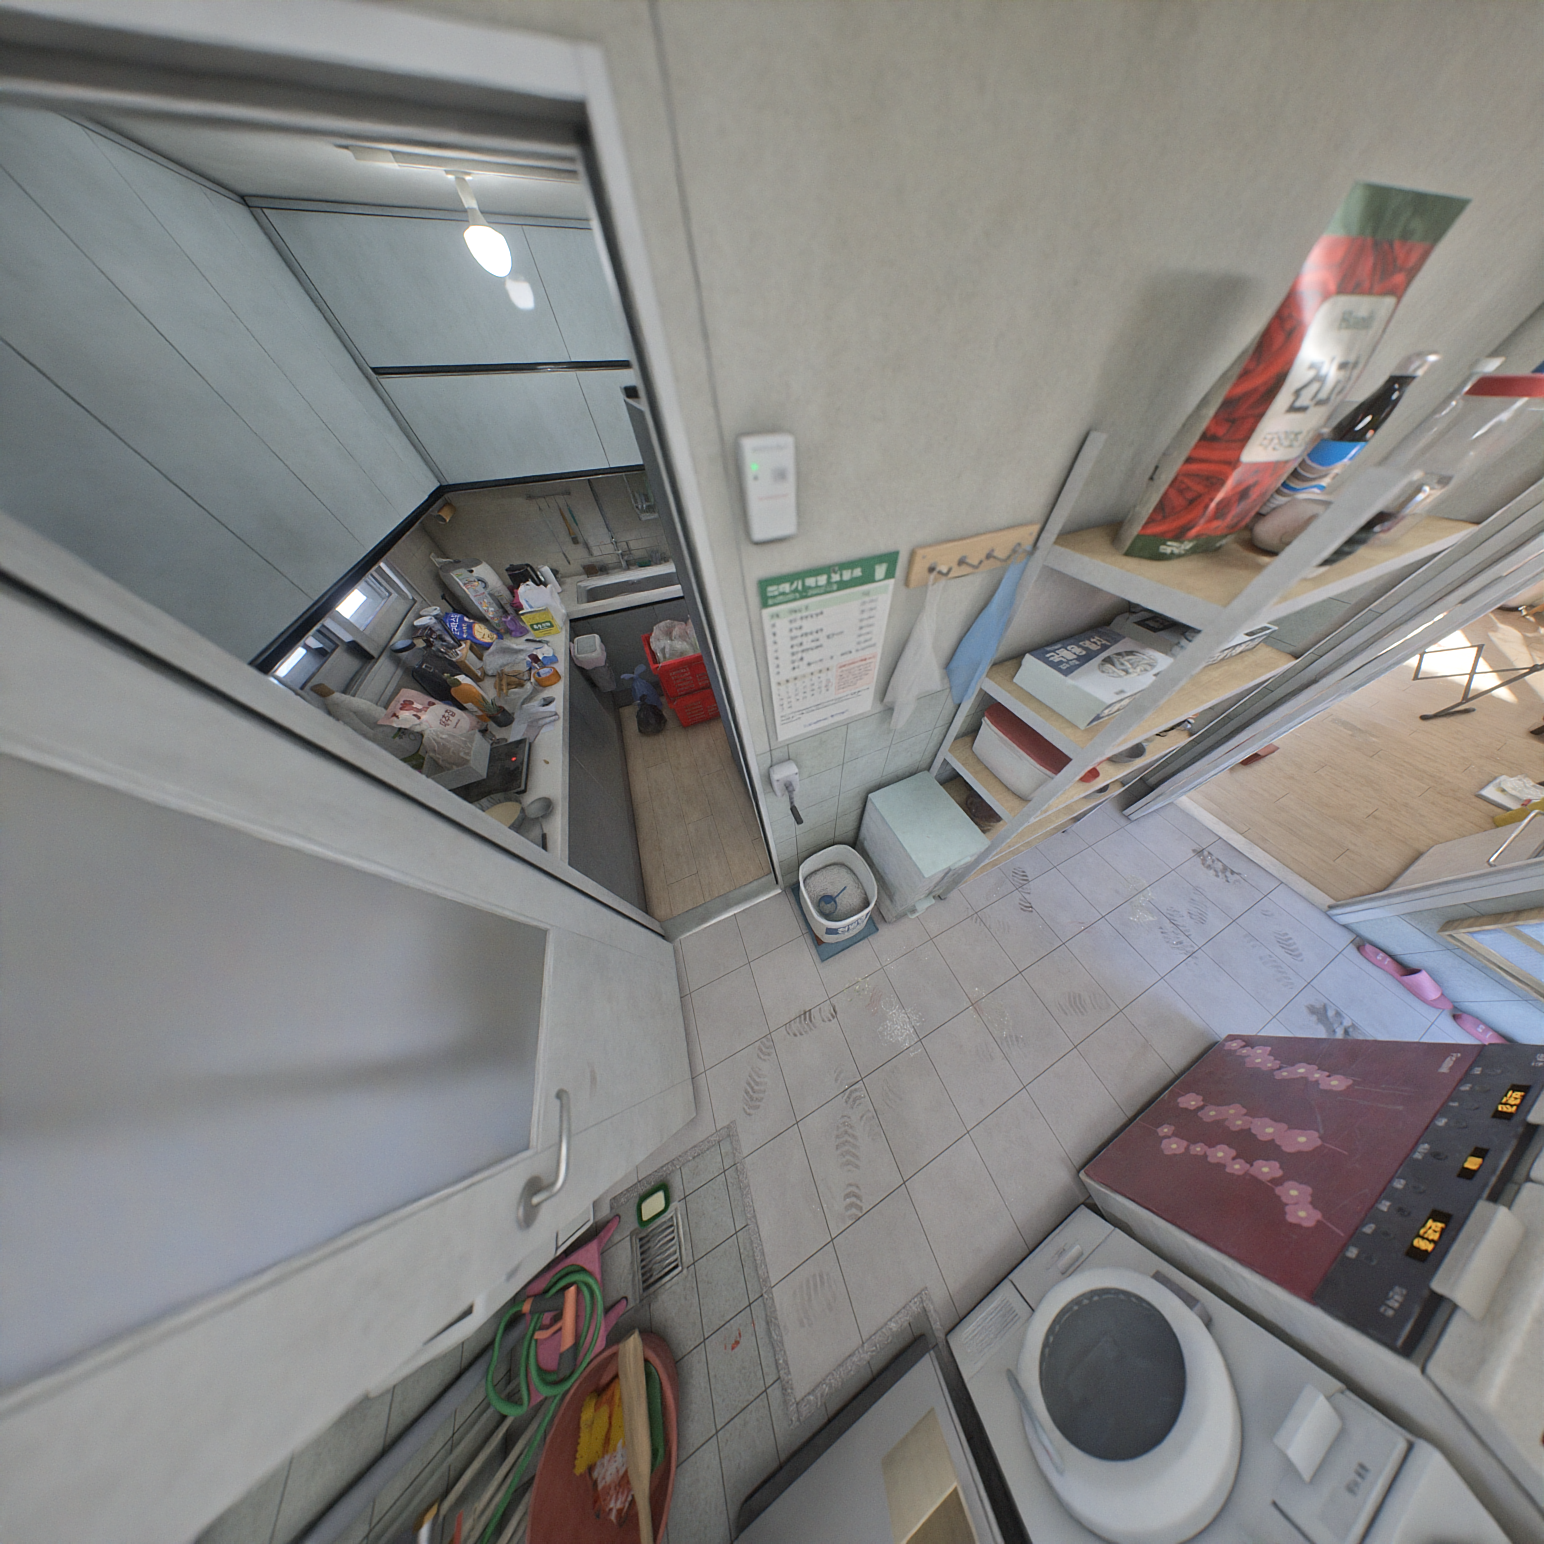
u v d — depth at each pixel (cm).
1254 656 107.2
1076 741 85.5
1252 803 213.2
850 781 125.8
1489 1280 53.4
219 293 93.8
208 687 41.7
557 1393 85.1
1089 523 81.4
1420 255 46.7
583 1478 87.4
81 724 30.4
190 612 64.5
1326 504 66.2
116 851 31.0
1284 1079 105.2
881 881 155.8
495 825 83.0
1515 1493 45.8
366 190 113.5
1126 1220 101.0
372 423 138.5
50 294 61.6
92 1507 21.7
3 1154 23.2
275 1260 32.0
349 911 46.4
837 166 32.1
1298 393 50.0
